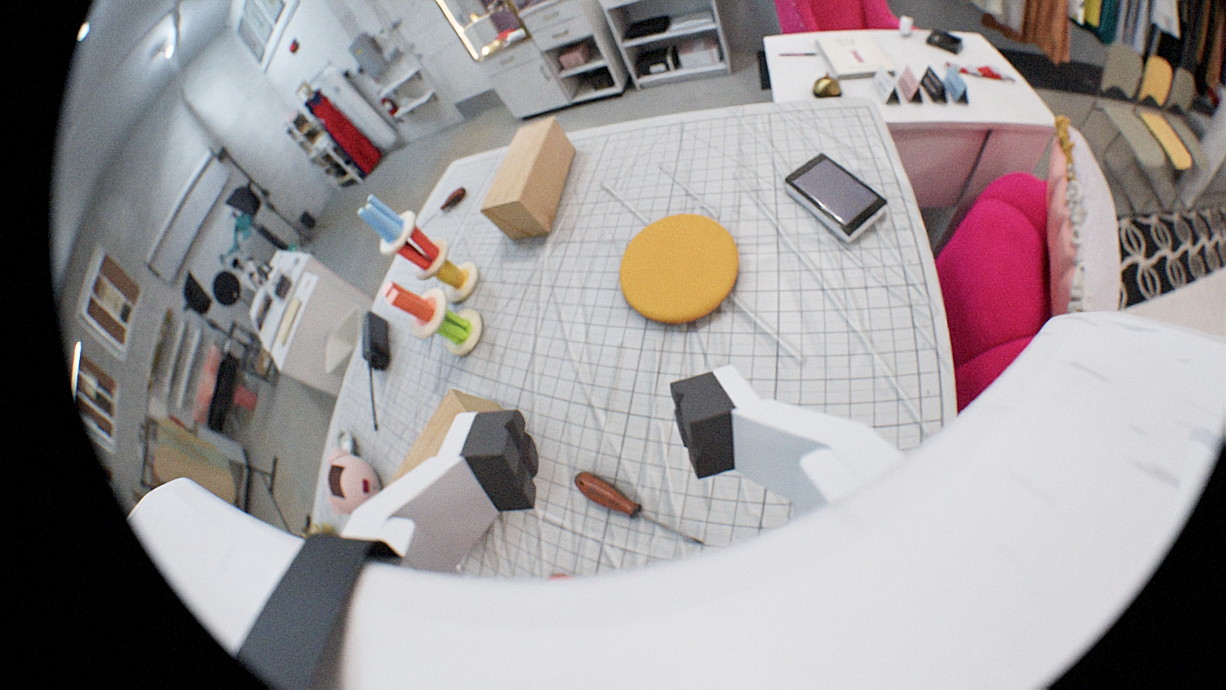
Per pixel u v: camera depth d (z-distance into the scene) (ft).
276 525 3.069
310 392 5.957
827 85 2.553
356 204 12.089
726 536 0.752
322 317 4.333
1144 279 1.549
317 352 4.083
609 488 0.892
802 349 1.054
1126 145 2.589
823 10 4.217
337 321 4.636
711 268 1.266
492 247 1.871
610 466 0.995
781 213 1.407
